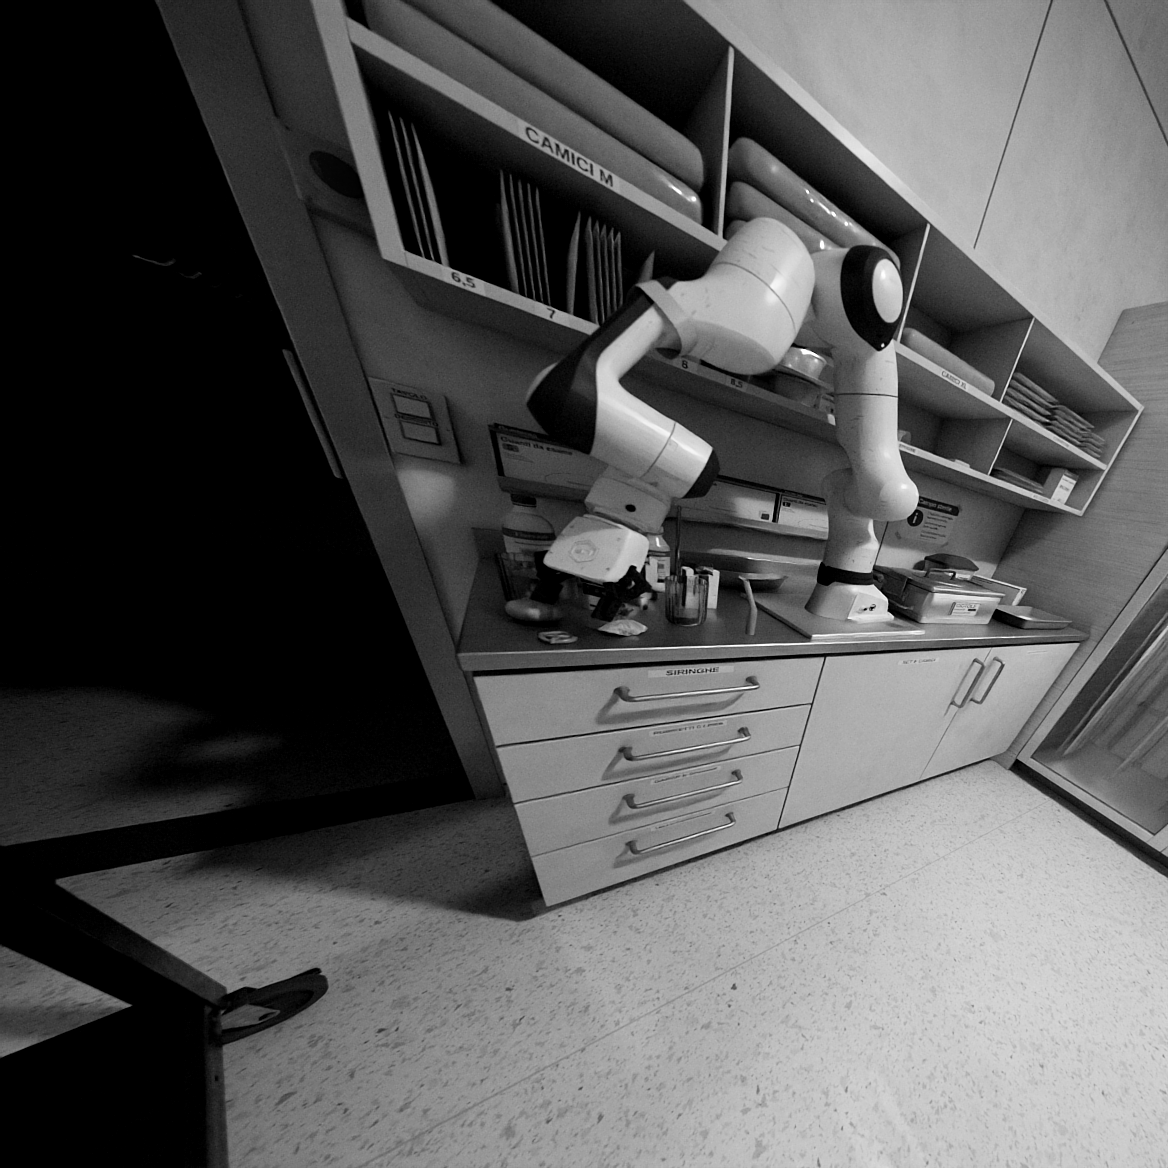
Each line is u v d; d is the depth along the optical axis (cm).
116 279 117.1
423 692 151.4
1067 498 146.2
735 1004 81.8
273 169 48.6
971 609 115.6
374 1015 69.5
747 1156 63.6
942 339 103.2
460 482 73.6
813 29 63.8
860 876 116.5
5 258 108.2
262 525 218.4
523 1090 65.1
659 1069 70.7
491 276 61.2
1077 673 155.9
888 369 64.3
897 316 55.0
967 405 99.6
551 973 80.1
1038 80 82.5
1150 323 124.1
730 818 95.6
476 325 63.6
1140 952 112.7
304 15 44.9
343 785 108.7
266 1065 62.0
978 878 124.9
